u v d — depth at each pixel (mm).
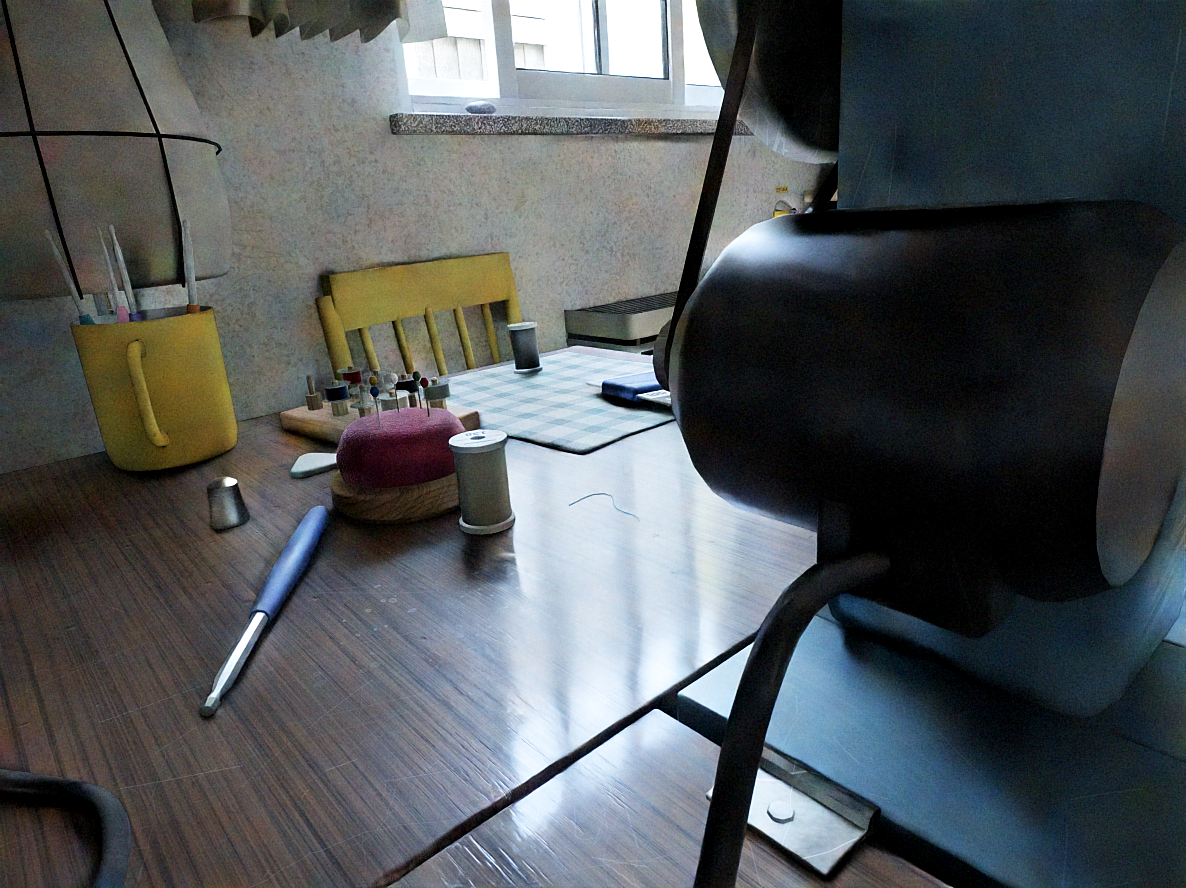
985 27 172
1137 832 167
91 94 575
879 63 191
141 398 440
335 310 1013
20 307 881
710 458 166
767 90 213
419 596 301
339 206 1102
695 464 171
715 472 168
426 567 325
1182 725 197
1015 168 174
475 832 184
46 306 897
